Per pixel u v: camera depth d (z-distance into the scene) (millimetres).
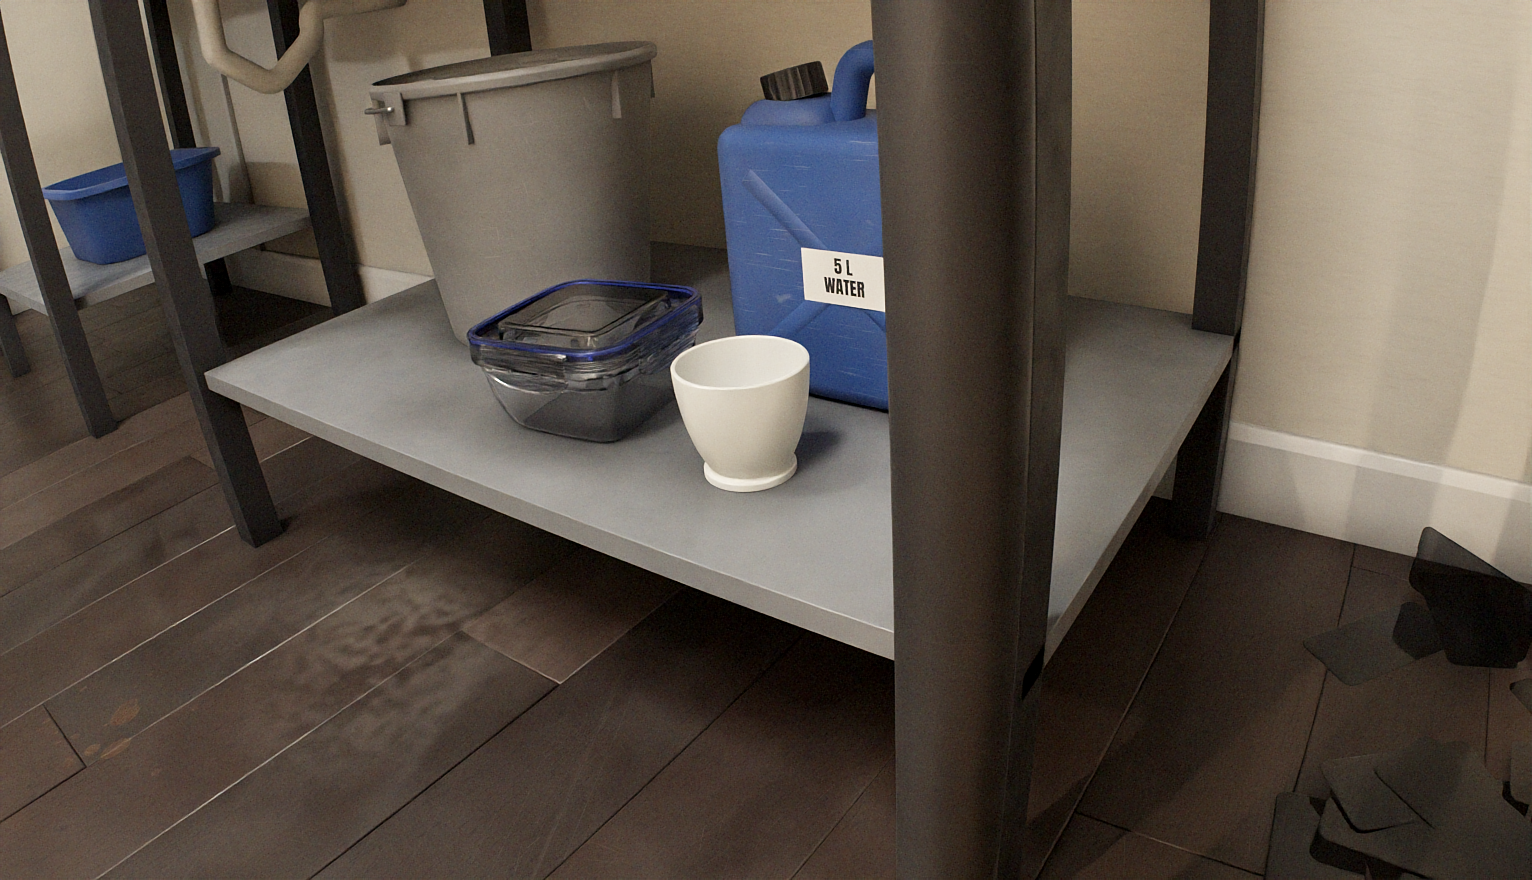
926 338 245
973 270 234
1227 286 801
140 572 999
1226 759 659
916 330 246
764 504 623
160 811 669
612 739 740
